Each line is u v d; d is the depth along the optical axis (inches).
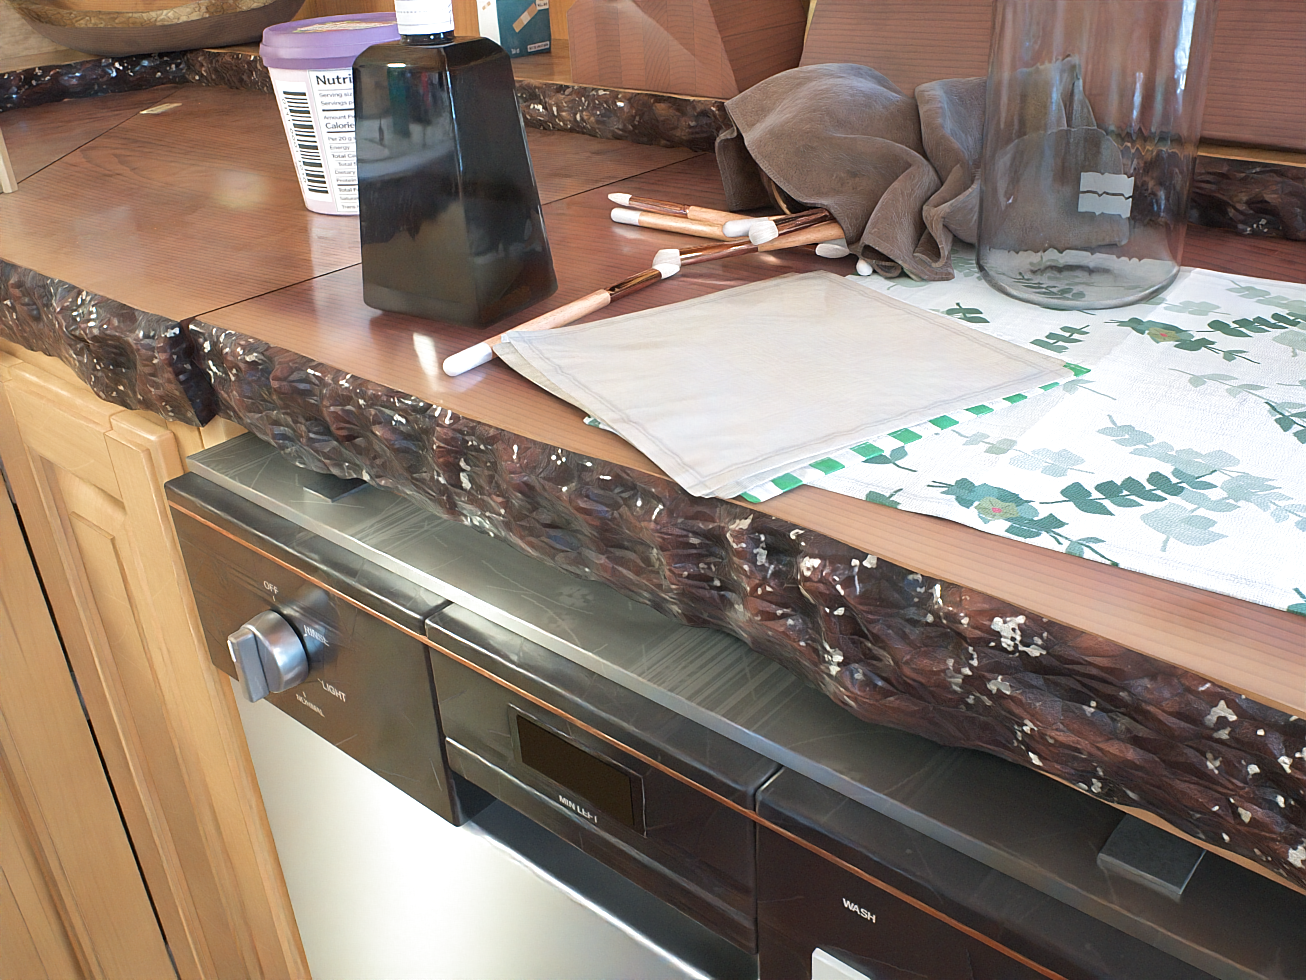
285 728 25.72
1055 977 13.08
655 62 34.89
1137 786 13.02
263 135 41.36
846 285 22.84
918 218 23.58
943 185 23.00
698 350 20.16
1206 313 21.01
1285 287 22.01
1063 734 13.25
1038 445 16.64
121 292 25.77
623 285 23.43
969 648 13.66
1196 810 12.55
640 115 35.84
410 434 20.08
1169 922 12.76
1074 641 12.87
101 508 30.97
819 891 15.29
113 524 30.72
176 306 24.67
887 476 16.16
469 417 18.94
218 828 35.01
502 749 19.30
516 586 19.53
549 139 37.91
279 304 24.40
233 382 23.20
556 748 18.09
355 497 22.66
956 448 16.80
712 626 17.06
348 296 24.61
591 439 17.81
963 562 14.20
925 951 14.38
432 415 19.43
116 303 25.21
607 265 25.55
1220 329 20.30
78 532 32.31
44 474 32.80
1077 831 14.02
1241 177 24.68
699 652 17.63
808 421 17.45
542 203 30.63
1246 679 11.94
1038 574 13.88
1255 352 19.33
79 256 28.61
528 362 20.36
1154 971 12.58
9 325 30.01
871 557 14.59
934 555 14.38
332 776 25.03
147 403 25.75
